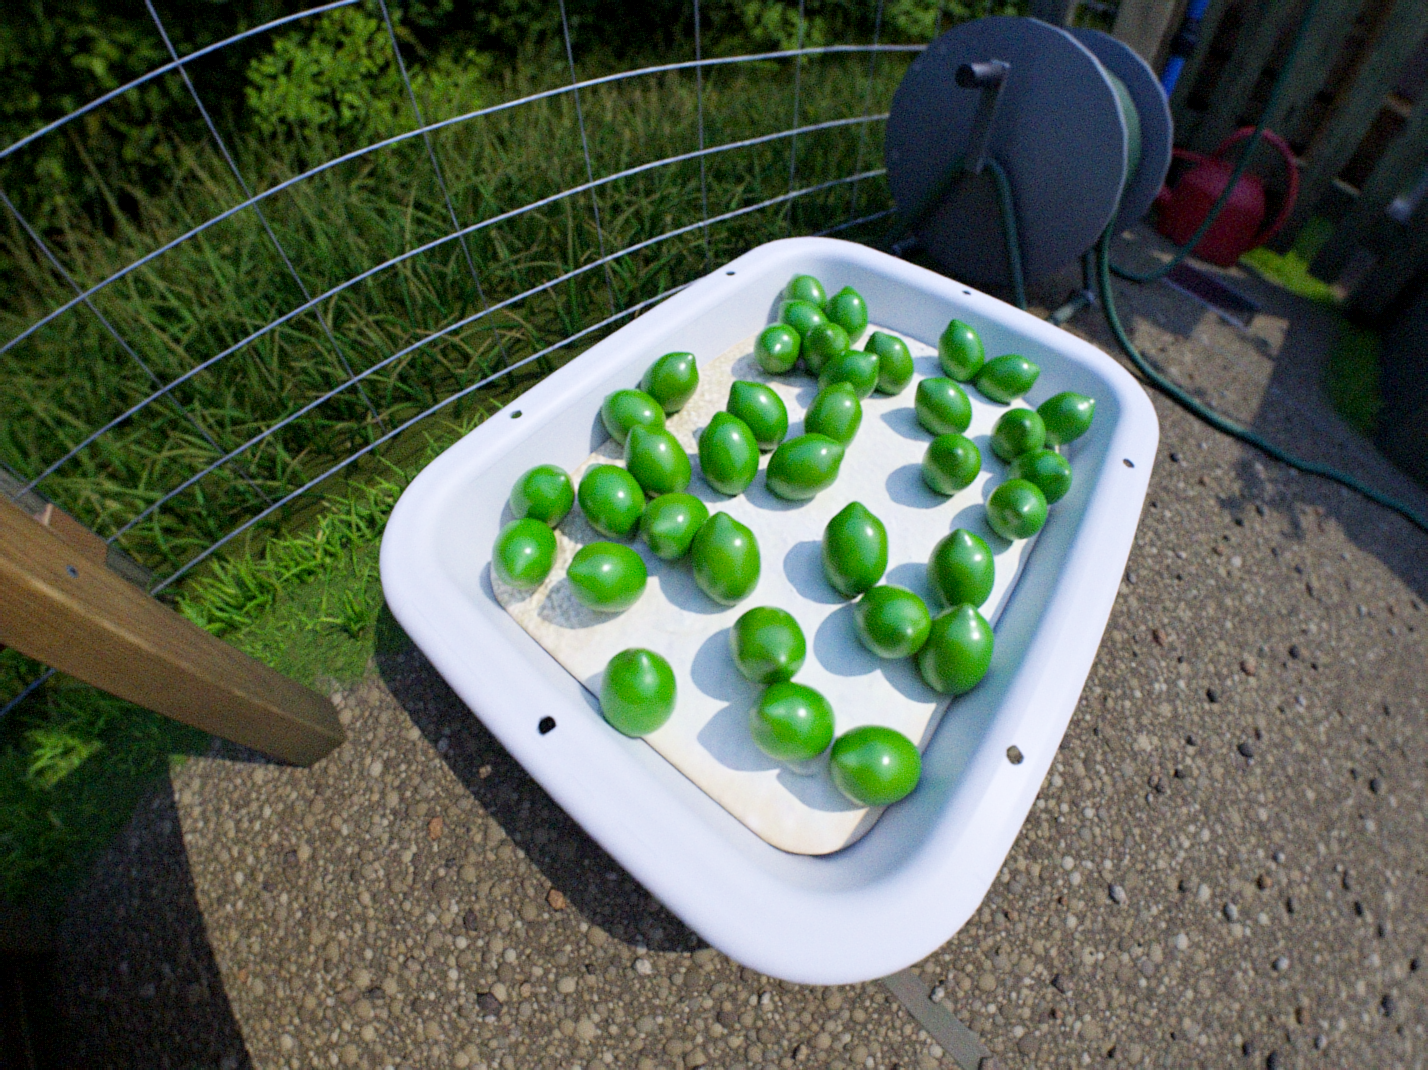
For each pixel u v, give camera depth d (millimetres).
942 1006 280
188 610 433
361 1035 271
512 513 404
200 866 326
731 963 306
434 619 294
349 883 331
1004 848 219
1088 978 277
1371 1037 201
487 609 330
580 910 327
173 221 848
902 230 680
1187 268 845
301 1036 265
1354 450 555
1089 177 458
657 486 374
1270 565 453
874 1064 264
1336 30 490
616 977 302
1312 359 689
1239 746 352
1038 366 432
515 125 935
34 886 293
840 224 834
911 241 787
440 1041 274
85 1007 246
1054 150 469
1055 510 388
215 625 441
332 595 473
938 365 491
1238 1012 242
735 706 317
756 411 385
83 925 283
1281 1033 225
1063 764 365
